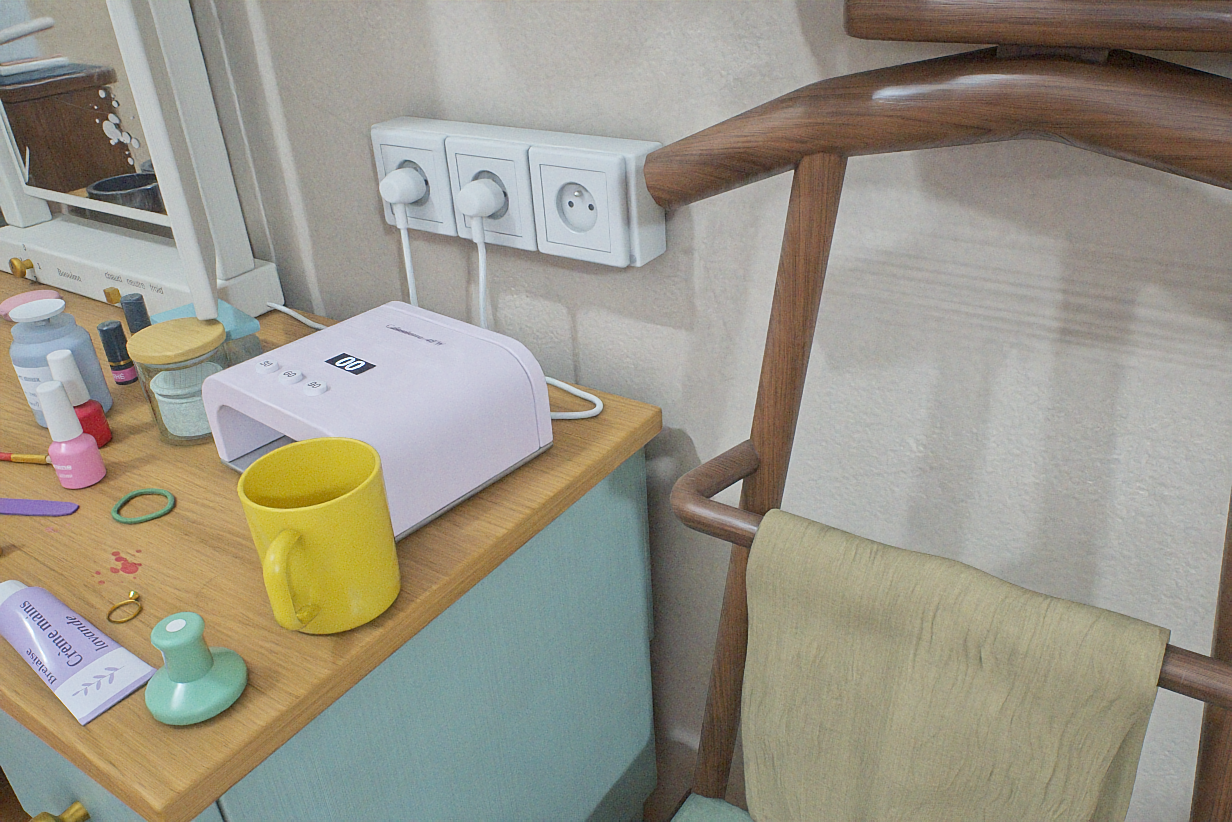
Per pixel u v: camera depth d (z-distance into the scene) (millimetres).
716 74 678
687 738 1023
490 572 665
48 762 642
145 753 511
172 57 889
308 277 1048
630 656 913
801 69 642
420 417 656
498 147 752
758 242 717
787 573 560
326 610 572
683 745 1032
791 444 647
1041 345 631
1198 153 439
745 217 714
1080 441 644
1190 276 564
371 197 935
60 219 1222
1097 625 474
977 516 712
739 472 639
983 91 478
